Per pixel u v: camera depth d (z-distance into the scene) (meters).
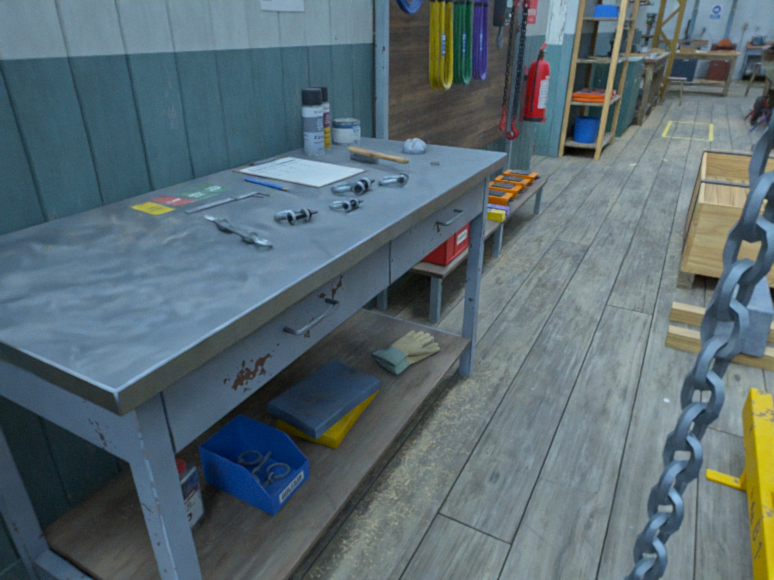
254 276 0.910
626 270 3.102
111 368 0.665
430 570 1.387
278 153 1.795
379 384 1.698
